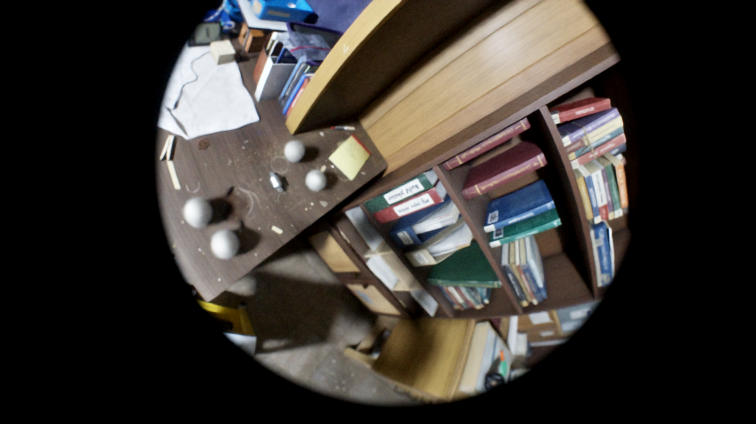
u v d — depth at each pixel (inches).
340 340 36.77
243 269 13.61
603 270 15.04
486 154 28.46
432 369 22.39
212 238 11.40
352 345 37.88
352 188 29.26
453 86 27.82
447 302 30.79
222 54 17.70
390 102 33.62
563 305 18.40
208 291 10.21
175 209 10.78
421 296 33.22
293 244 42.36
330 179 26.94
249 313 26.65
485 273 25.80
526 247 22.09
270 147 21.67
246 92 21.02
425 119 31.91
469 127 26.15
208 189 14.04
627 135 14.43
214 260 11.91
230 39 21.16
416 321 35.93
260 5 17.80
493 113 23.70
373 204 27.40
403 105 32.74
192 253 10.61
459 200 20.62
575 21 15.88
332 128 31.06
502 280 21.63
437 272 30.20
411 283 33.37
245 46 20.55
